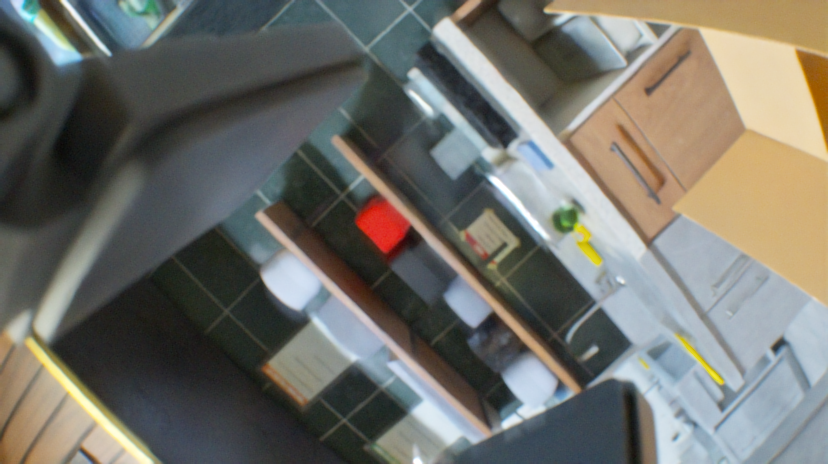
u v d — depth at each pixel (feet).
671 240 4.334
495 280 6.367
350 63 0.195
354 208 6.142
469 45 3.923
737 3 1.541
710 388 11.464
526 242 6.303
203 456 4.666
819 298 2.237
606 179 4.216
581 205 4.580
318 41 0.175
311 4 5.711
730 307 4.479
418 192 6.143
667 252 4.351
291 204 6.100
